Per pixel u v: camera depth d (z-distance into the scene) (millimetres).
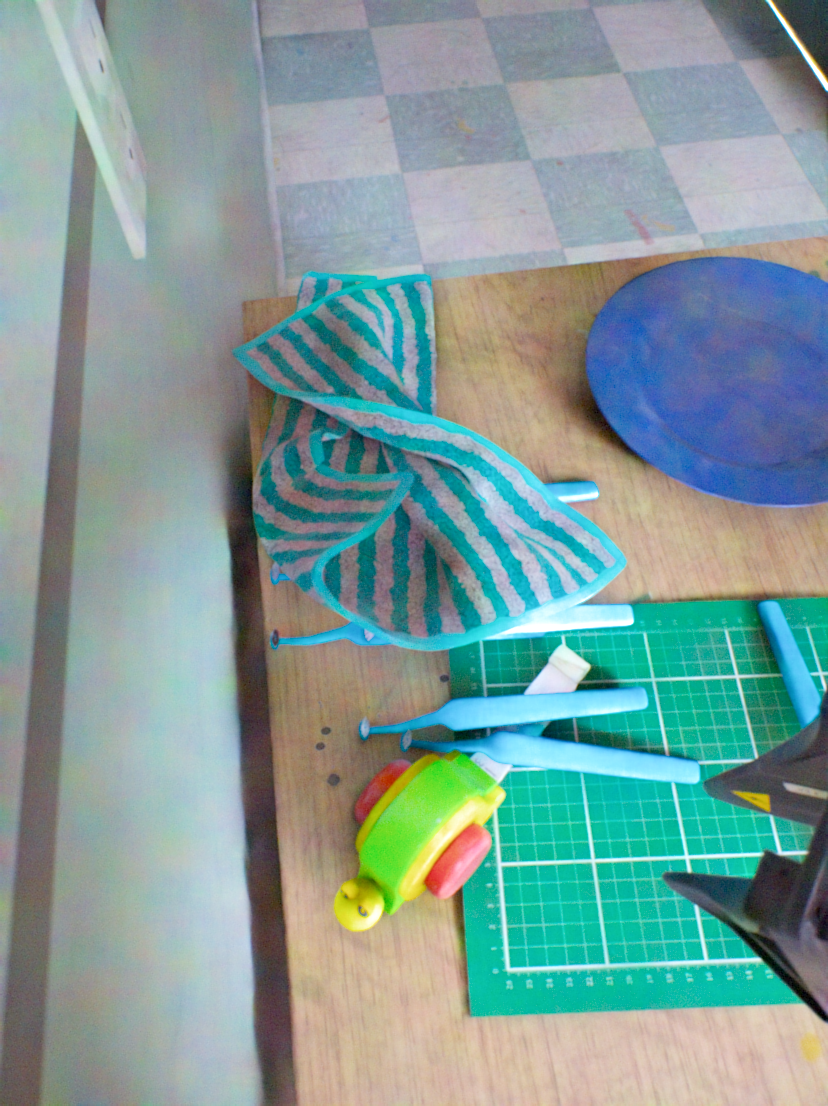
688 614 500
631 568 520
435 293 640
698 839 436
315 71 2068
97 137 322
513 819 441
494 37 2138
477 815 405
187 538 409
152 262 416
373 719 472
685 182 1848
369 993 404
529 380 596
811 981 252
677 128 1945
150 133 459
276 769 459
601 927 415
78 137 309
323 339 597
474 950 410
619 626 496
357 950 413
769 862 238
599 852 433
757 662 484
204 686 402
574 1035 395
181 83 615
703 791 448
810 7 2045
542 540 517
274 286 1483
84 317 285
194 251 565
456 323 624
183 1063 282
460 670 483
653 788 449
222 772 417
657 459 535
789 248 663
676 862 430
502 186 1845
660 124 1953
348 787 453
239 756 472
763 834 437
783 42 2119
